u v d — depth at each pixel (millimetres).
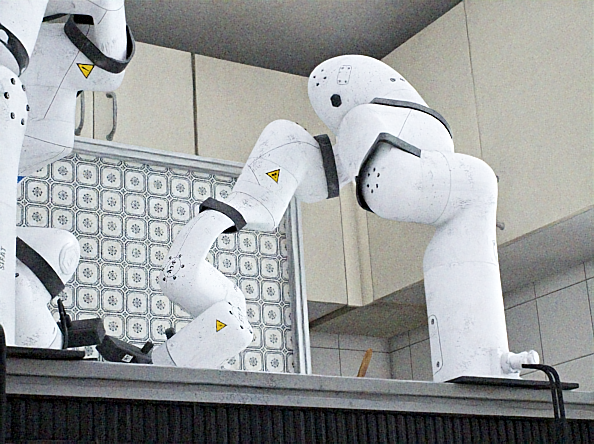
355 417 1228
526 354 1421
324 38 3739
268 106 3577
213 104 3474
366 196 1523
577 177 2828
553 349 3289
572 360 3222
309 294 3448
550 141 2922
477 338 1442
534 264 3223
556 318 3293
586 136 2818
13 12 1285
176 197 2761
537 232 2953
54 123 1503
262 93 3580
